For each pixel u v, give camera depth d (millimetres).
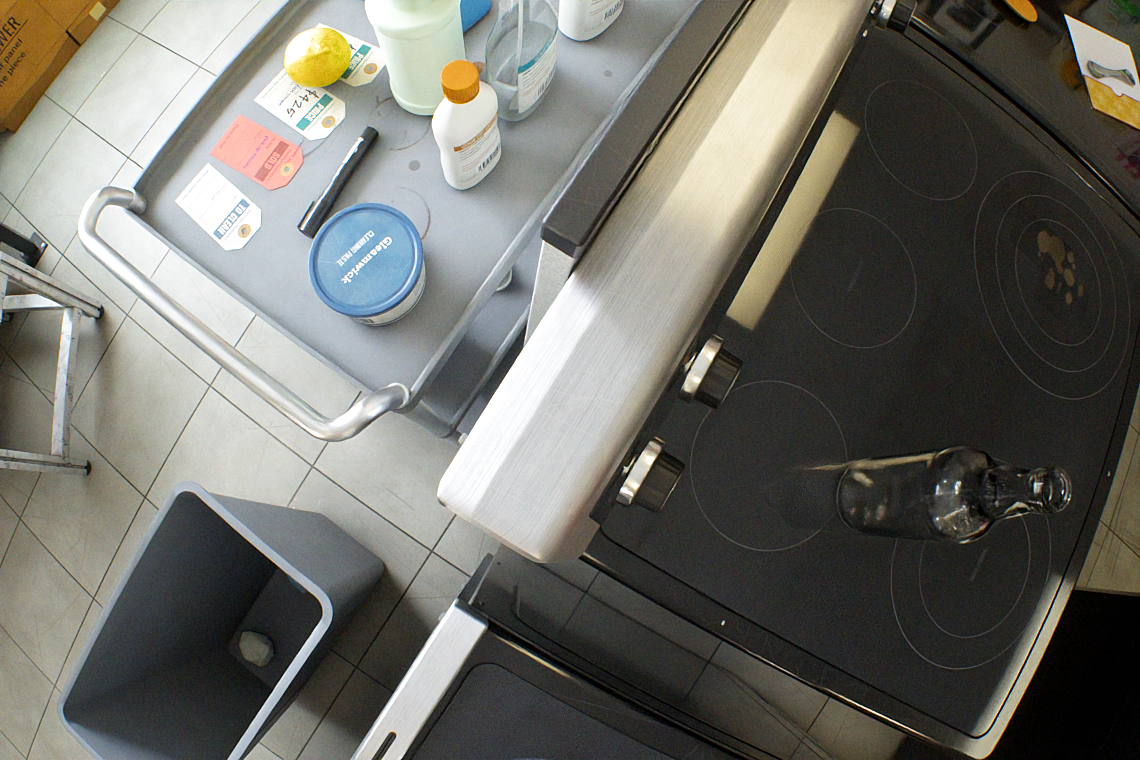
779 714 1097
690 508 625
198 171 728
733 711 866
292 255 715
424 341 706
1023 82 736
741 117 382
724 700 931
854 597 617
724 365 428
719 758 584
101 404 1504
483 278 719
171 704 1073
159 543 892
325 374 1545
